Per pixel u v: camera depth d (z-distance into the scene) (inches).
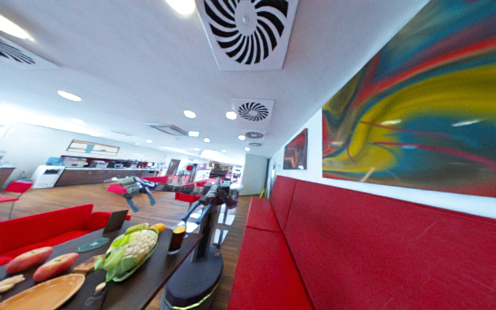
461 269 8.80
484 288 7.83
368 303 13.35
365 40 21.41
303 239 30.10
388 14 17.83
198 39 24.00
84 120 90.25
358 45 22.32
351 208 19.57
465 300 8.28
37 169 121.25
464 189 10.31
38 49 30.12
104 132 129.30
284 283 24.13
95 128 113.96
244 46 24.23
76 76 39.29
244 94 40.22
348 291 15.78
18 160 115.51
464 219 9.41
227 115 56.44
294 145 65.18
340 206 21.96
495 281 7.59
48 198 96.51
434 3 14.21
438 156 12.10
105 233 22.34
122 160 203.23
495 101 9.50
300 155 53.19
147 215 83.59
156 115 66.42
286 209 49.84
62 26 24.03
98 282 13.62
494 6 10.17
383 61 19.70
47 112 79.67
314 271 22.90
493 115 9.50
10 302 10.83
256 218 55.49
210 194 24.14
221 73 32.15
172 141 144.38
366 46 22.35
